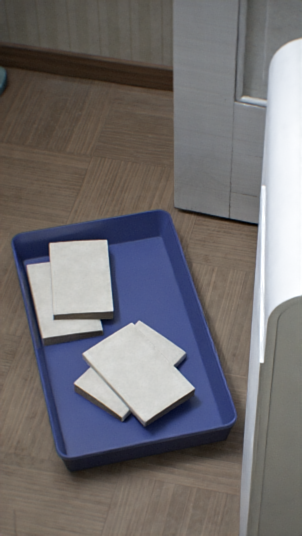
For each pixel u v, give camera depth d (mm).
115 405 2105
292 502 1420
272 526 1463
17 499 2014
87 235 2336
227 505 2014
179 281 2293
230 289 2305
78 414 2116
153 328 2237
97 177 2485
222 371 2105
